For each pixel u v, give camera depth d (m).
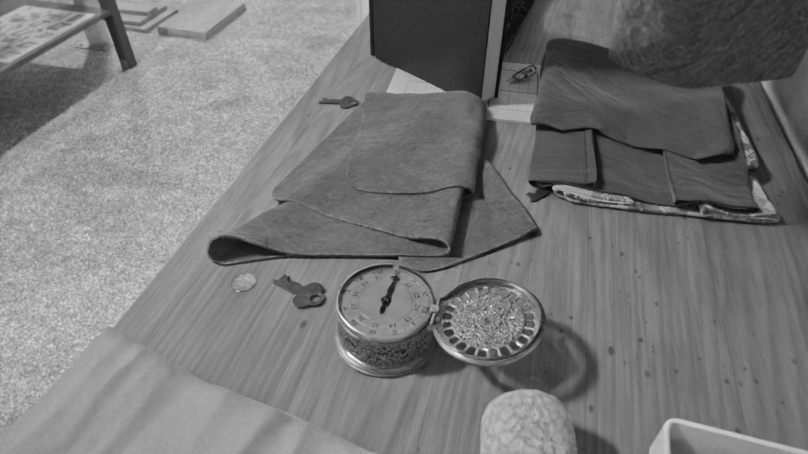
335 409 0.319
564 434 0.266
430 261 0.406
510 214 0.442
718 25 0.222
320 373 0.337
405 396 0.327
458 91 0.554
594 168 0.469
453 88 0.587
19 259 1.449
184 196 1.660
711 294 0.394
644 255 0.422
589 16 0.778
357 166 0.471
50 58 2.304
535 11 0.786
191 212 1.607
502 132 0.546
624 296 0.390
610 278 0.403
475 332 0.319
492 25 0.527
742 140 0.502
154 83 2.170
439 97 0.549
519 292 0.338
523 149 0.524
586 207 0.463
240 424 0.304
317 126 0.544
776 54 0.246
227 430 0.301
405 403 0.323
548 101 0.516
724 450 0.291
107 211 1.600
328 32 2.578
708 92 0.538
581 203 0.466
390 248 0.411
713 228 0.447
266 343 0.352
